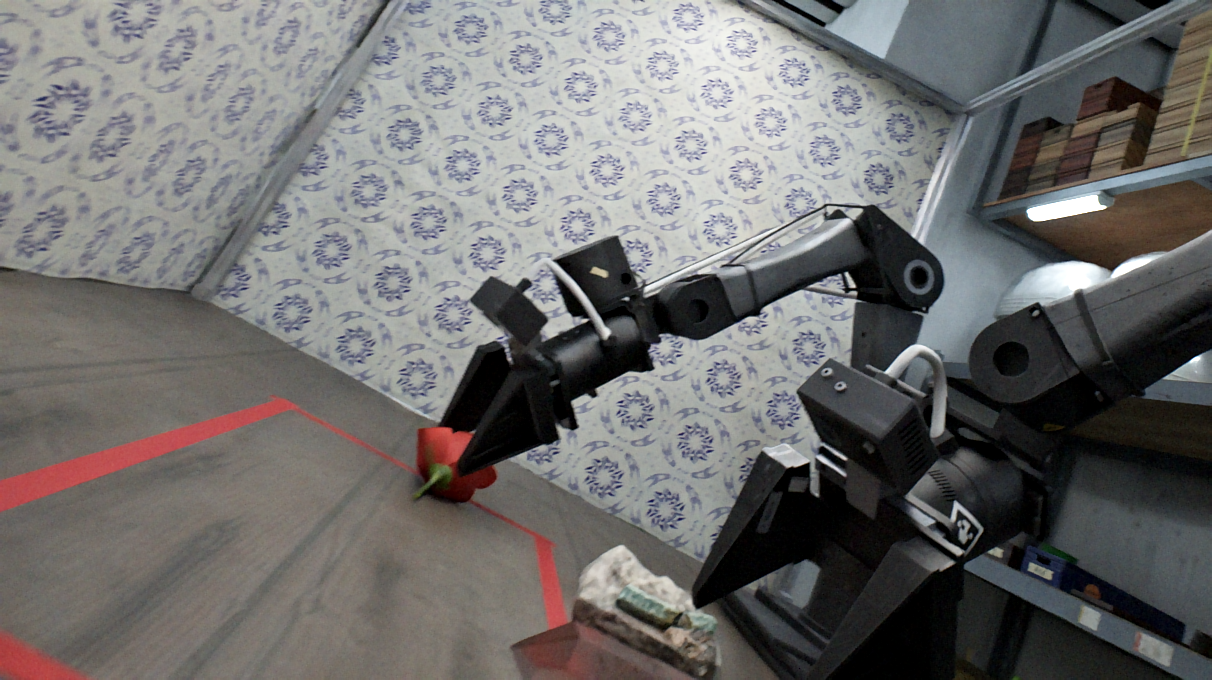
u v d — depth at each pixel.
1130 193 2.002
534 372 0.728
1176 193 1.905
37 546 0.308
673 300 0.823
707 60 1.382
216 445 0.539
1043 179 2.286
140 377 0.603
